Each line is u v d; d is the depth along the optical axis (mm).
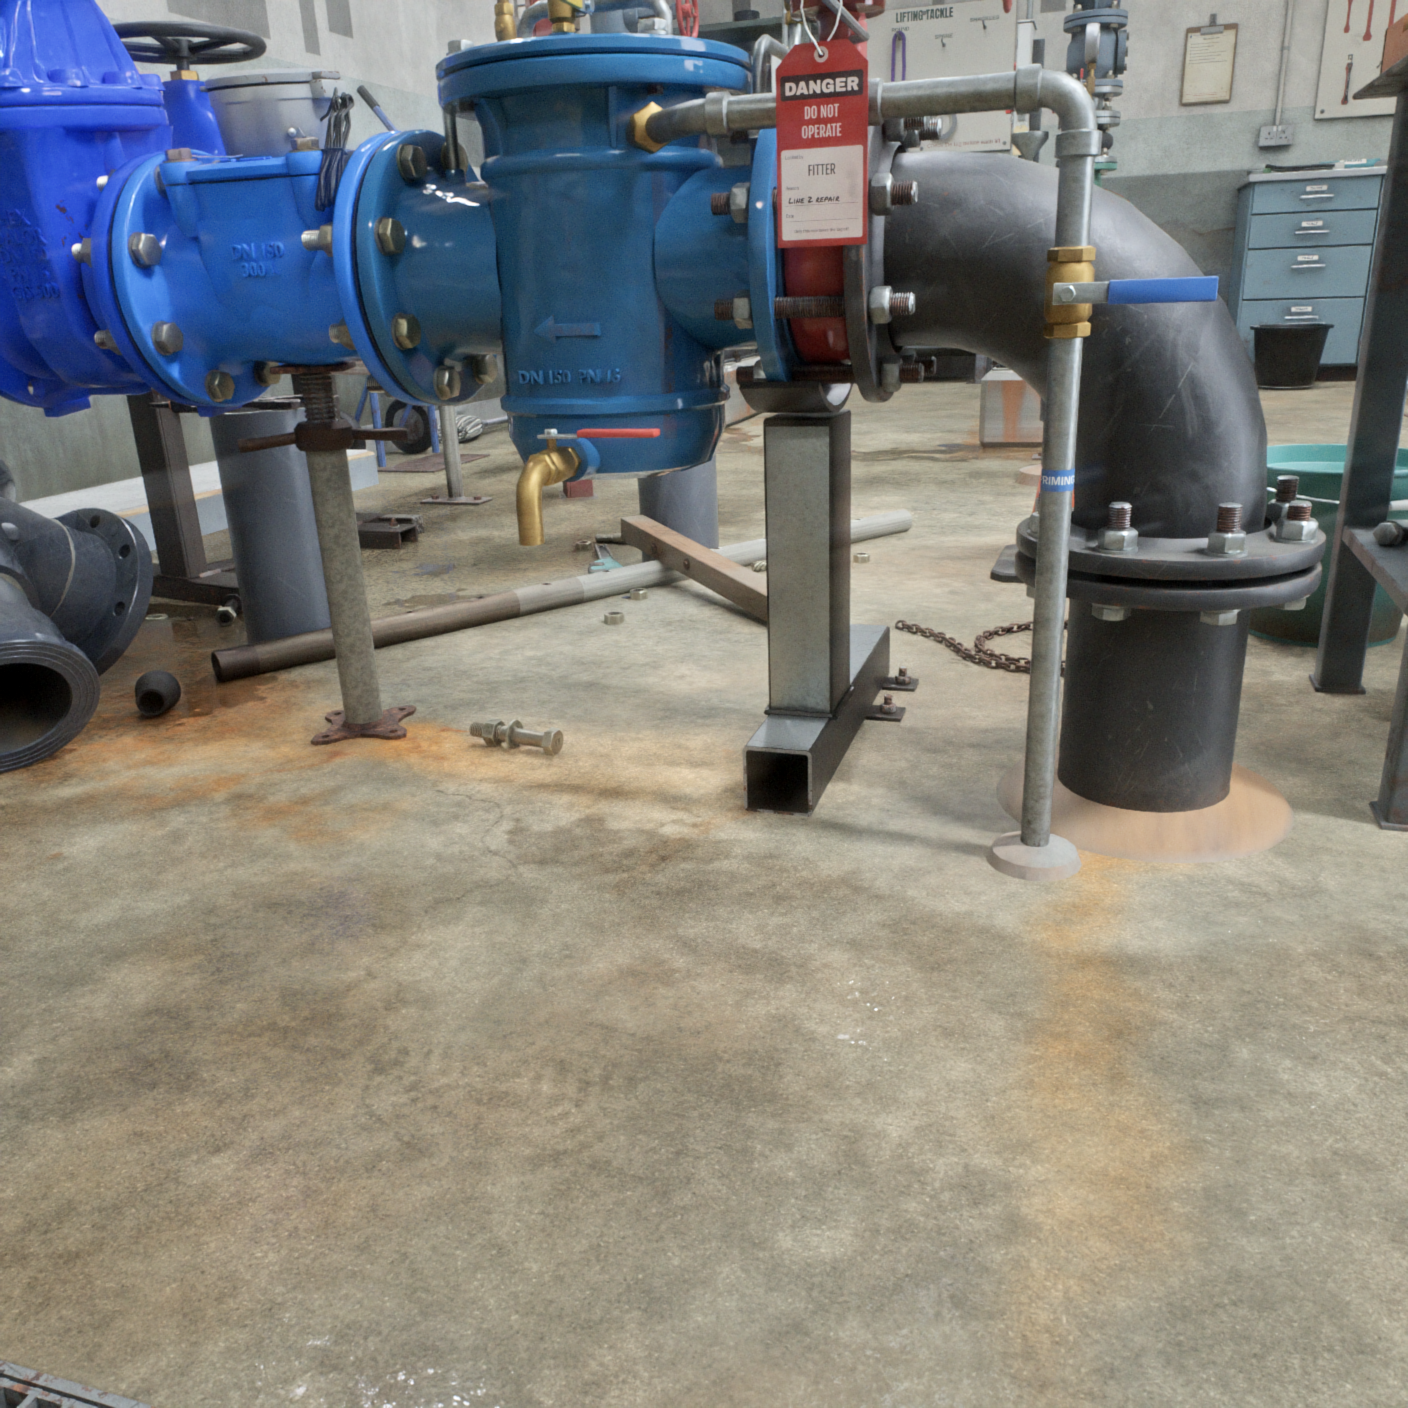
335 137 1204
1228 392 1056
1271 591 1055
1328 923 1017
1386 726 1439
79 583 1682
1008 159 1081
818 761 1266
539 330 1172
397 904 1109
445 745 1495
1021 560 1185
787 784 1331
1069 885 1097
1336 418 4229
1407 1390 596
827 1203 731
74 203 1332
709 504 2367
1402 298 1393
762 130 1073
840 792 1314
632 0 1151
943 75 6035
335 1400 613
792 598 1292
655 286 1159
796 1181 750
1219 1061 848
